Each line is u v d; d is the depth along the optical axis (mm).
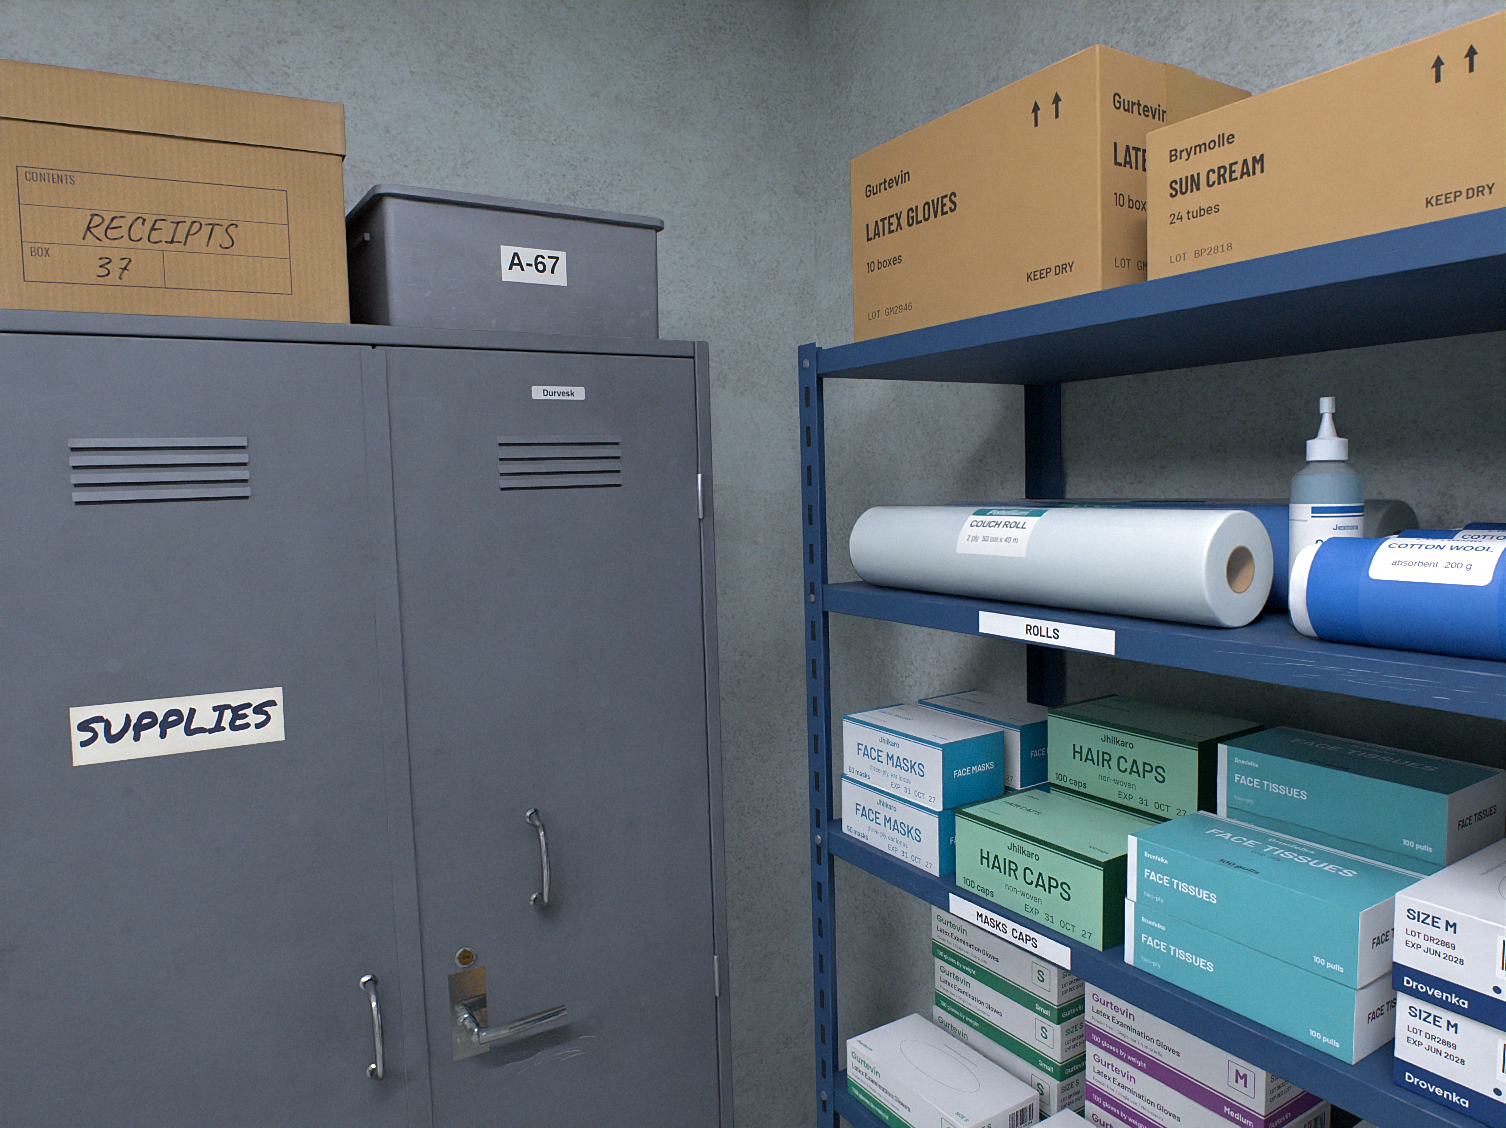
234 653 1073
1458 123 674
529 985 1269
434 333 1168
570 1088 1306
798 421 2013
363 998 1162
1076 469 1491
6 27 1309
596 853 1309
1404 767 884
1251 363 1245
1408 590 705
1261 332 969
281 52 1487
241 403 1064
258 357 1070
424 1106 1202
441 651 1190
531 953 1269
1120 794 1101
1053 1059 1216
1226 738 1040
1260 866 831
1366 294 762
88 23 1357
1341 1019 755
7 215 995
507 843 1245
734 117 1900
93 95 1021
